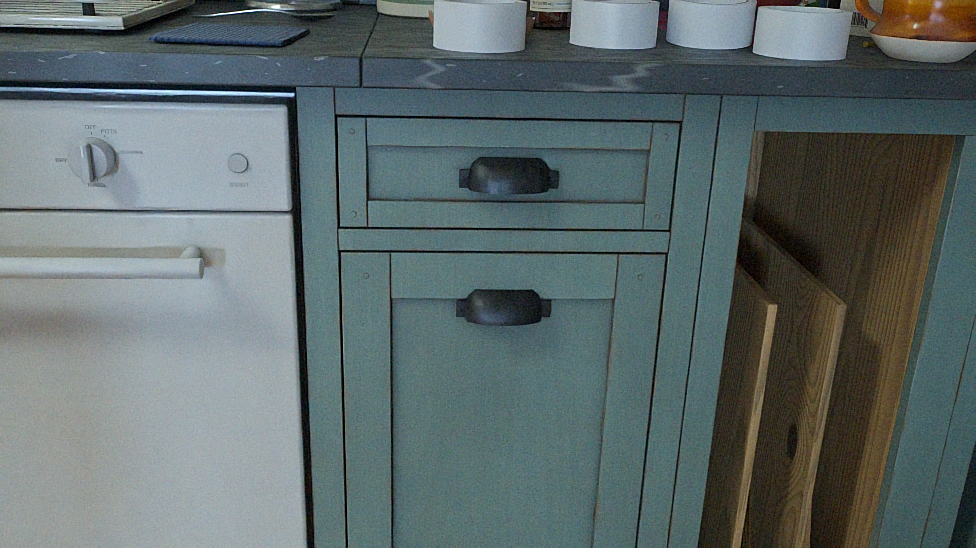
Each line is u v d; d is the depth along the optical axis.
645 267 1.056
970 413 1.155
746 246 1.434
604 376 1.110
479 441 1.130
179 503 1.112
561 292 1.060
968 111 1.016
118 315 1.023
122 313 1.022
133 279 1.009
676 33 1.086
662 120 1.009
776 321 1.314
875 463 1.224
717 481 1.301
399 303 1.059
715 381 1.114
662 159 1.012
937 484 1.189
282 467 1.105
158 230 0.992
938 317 1.104
